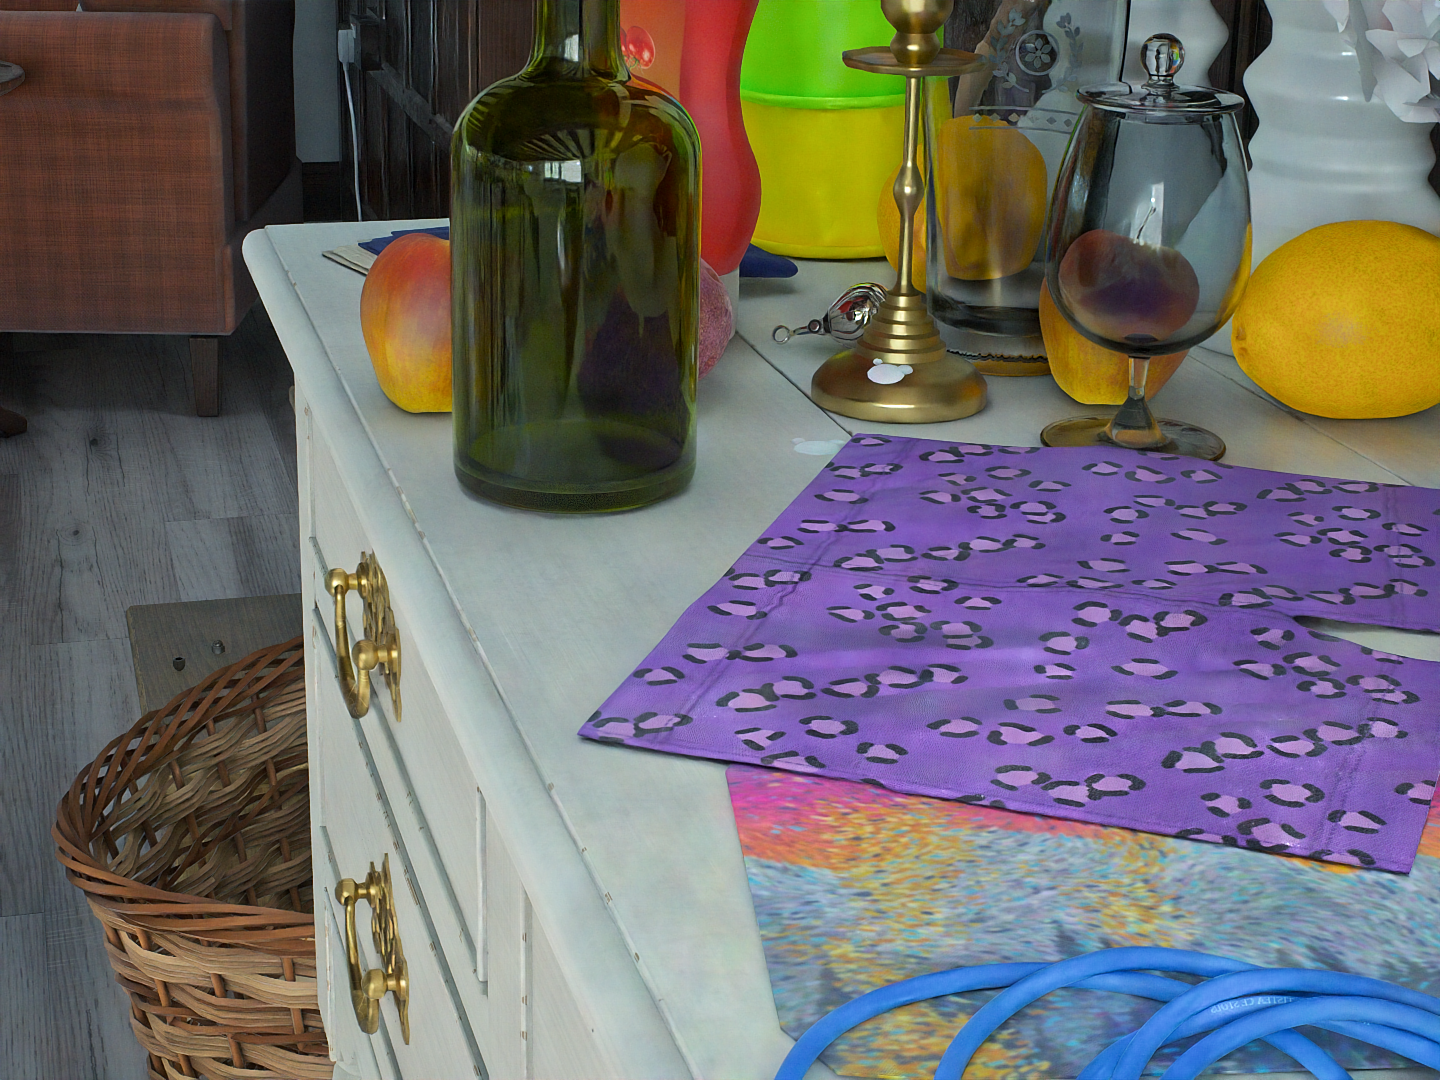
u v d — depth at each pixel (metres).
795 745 0.611
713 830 0.574
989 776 0.596
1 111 3.734
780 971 0.509
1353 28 0.582
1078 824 0.577
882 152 1.125
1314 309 0.870
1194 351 0.995
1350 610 0.709
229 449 3.760
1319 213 0.974
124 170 3.776
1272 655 0.677
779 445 0.861
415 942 0.932
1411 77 0.574
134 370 4.168
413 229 1.179
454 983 0.846
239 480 3.618
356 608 1.033
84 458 3.702
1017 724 0.626
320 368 0.953
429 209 4.253
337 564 1.088
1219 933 0.528
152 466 3.672
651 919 0.532
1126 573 0.737
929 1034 0.487
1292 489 0.819
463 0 3.659
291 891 1.877
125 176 3.779
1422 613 0.711
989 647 0.679
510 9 3.641
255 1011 1.513
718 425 0.882
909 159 0.887
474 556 0.747
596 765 0.606
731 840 0.569
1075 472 0.826
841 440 0.864
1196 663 0.671
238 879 1.817
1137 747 0.614
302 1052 1.519
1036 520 0.783
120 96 3.700
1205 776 0.599
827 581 0.726
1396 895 0.546
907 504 0.795
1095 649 0.679
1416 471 0.849
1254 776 0.599
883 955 0.516
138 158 3.770
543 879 0.562
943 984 0.498
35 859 2.460
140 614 2.486
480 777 0.626
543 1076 0.695
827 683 0.651
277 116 4.216
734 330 0.996
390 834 0.956
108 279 3.832
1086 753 0.610
